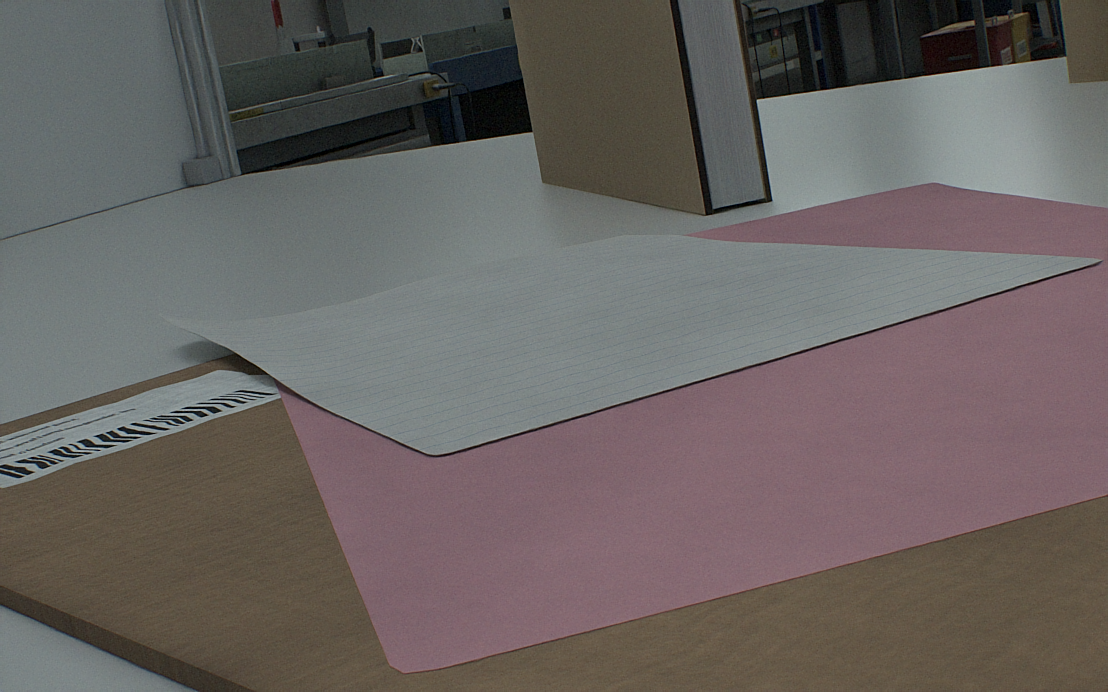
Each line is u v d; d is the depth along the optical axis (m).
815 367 0.292
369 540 0.239
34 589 0.244
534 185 0.730
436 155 1.016
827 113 0.820
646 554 0.211
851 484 0.223
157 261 0.707
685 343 0.329
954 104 0.752
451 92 2.981
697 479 0.239
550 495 0.244
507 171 0.821
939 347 0.290
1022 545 0.190
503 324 0.385
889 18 5.784
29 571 0.255
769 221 0.492
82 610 0.230
